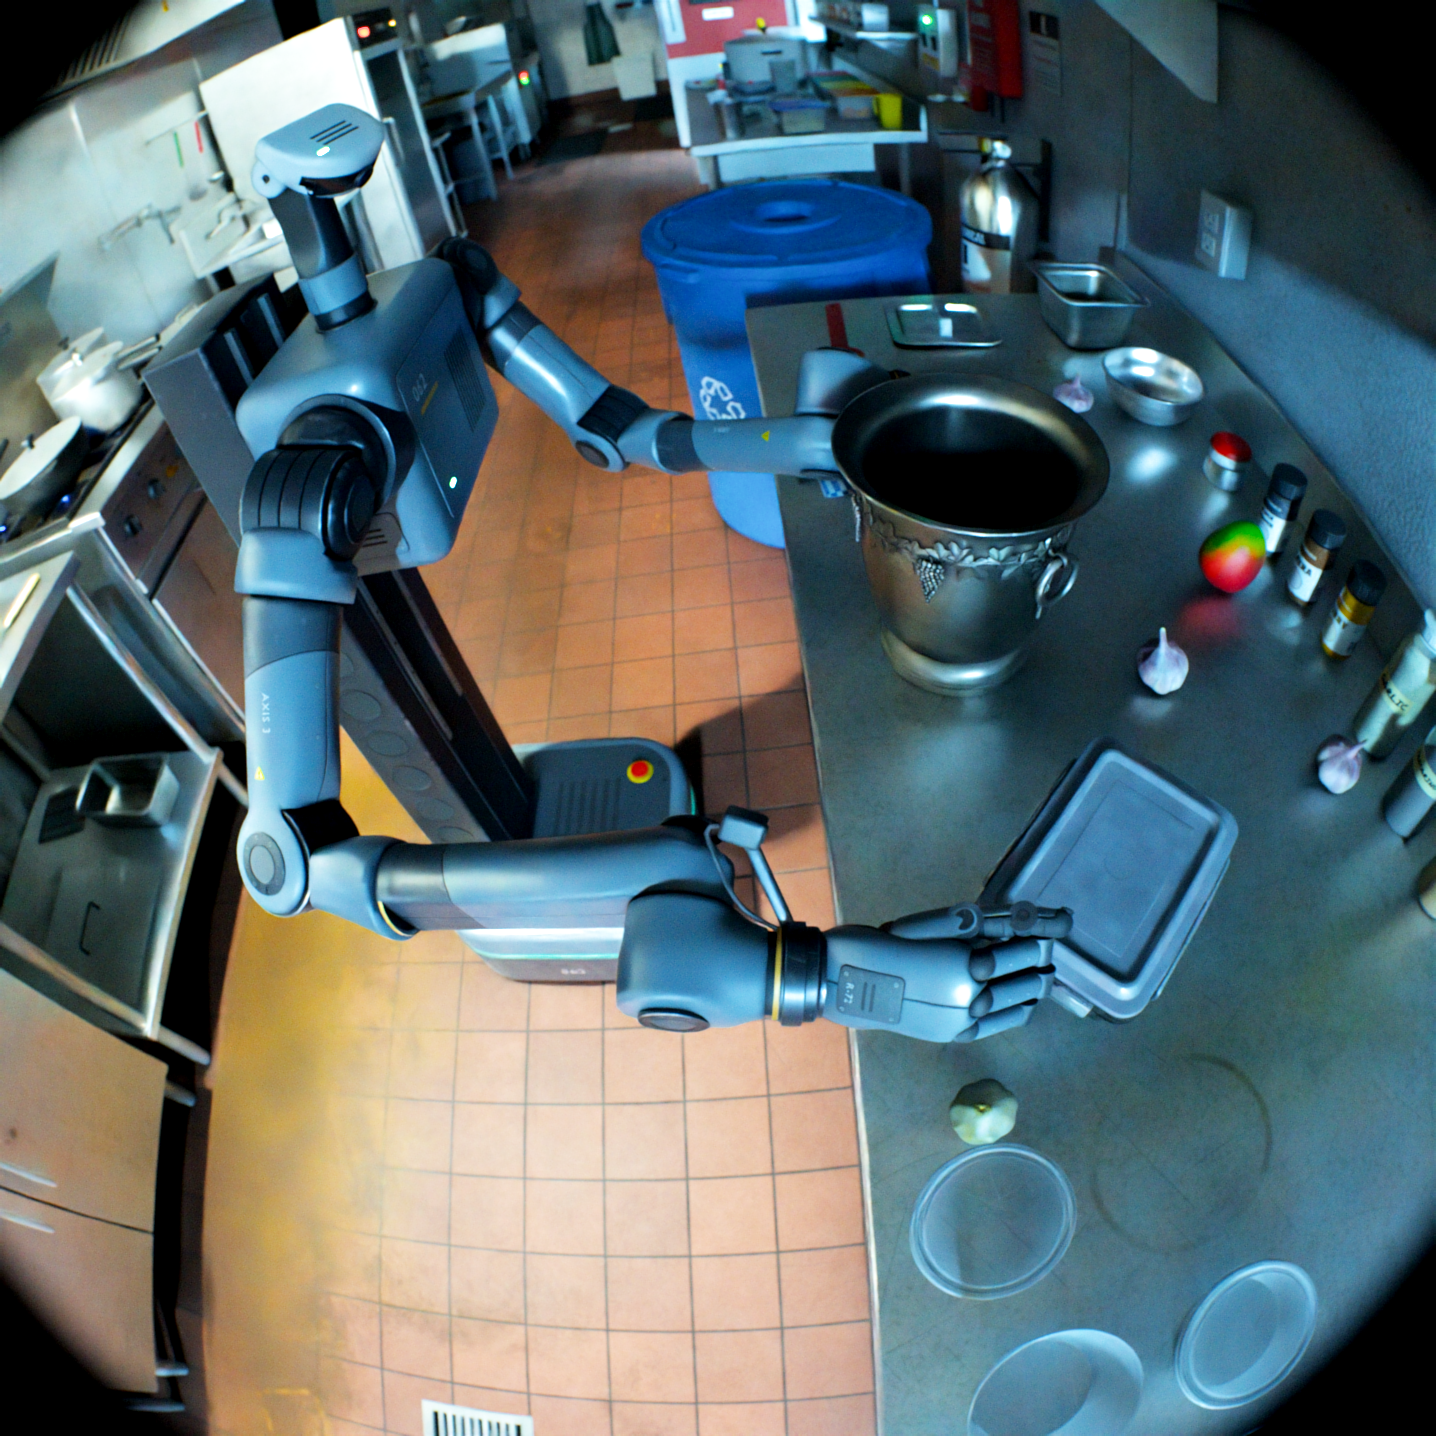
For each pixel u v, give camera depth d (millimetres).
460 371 809
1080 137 1151
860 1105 551
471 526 2506
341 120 538
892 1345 430
